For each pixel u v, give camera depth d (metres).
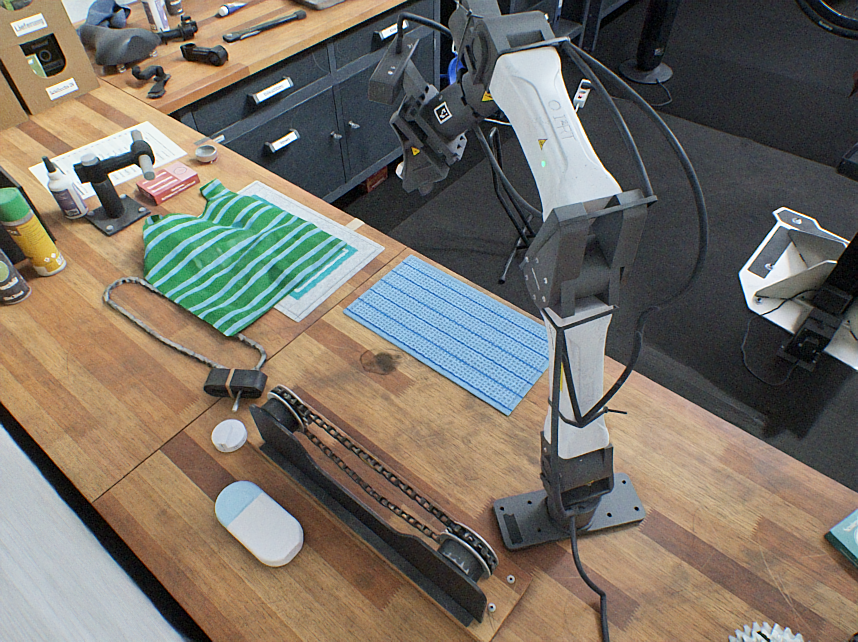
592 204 0.545
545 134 0.558
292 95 1.923
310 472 0.795
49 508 0.650
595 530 0.782
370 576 0.752
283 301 1.072
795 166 2.773
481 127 3.035
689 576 0.749
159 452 0.872
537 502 0.805
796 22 3.861
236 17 1.929
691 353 2.038
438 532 0.771
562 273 0.558
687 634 0.704
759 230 2.469
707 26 3.832
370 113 2.268
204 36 1.834
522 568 0.757
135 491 0.832
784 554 0.766
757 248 2.380
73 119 1.509
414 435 0.888
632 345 2.064
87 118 1.512
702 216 0.543
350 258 1.148
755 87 3.280
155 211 1.254
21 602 0.277
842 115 3.074
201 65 1.703
